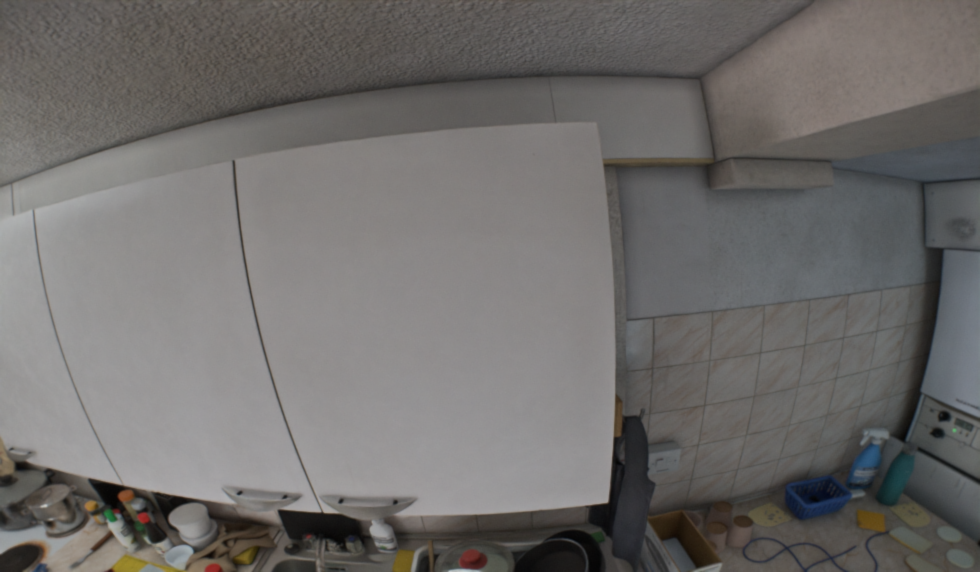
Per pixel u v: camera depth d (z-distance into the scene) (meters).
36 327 0.537
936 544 0.499
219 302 0.520
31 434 0.587
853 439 0.901
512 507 0.573
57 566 0.597
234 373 0.539
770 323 0.838
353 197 0.494
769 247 0.810
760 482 0.922
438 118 0.721
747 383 0.865
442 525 0.946
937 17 0.199
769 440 0.895
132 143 0.727
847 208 0.788
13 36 0.244
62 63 0.338
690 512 0.859
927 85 0.245
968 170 0.540
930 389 0.755
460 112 0.718
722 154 0.694
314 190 0.493
